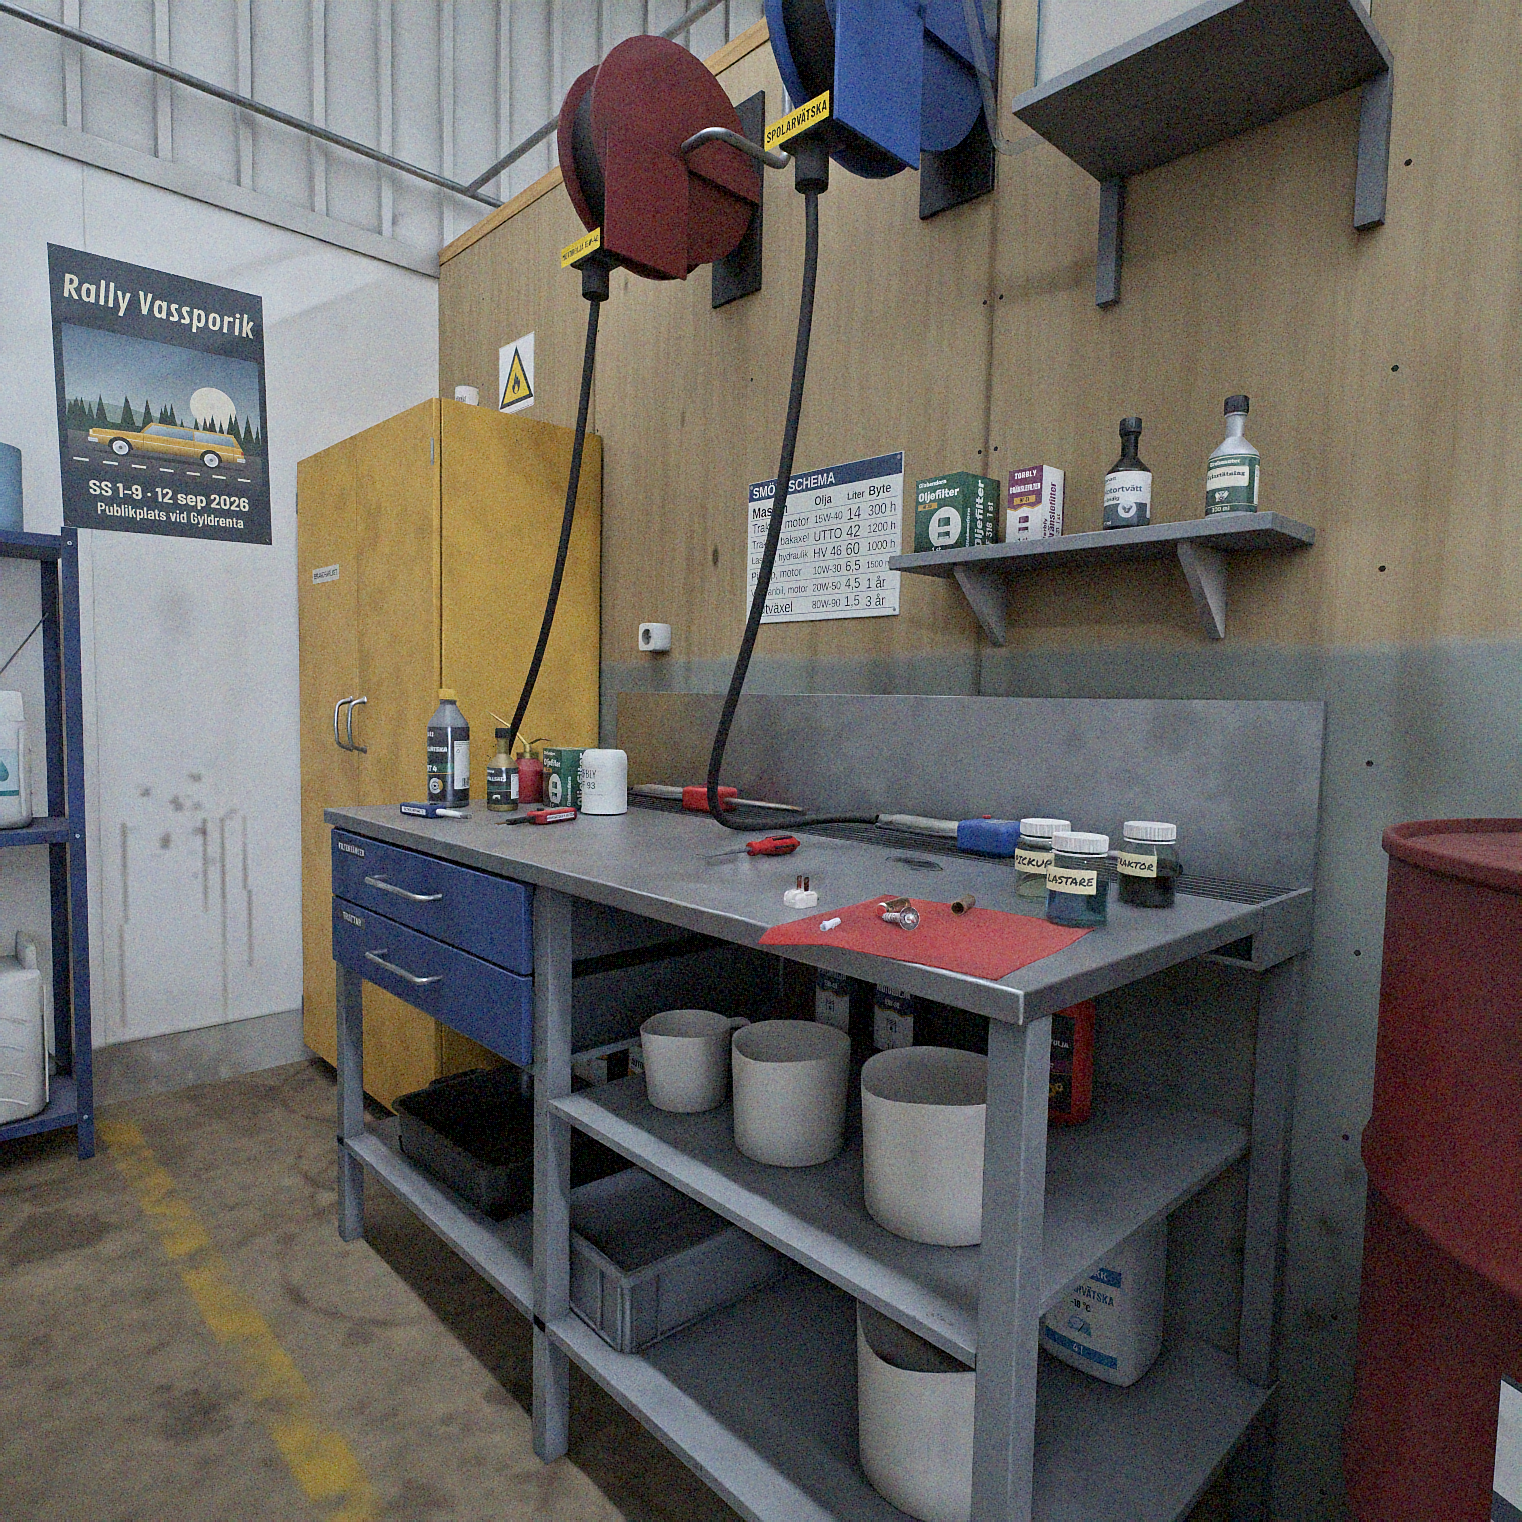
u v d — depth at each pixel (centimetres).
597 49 348.3
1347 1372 130.1
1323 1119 131.2
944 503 156.8
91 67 248.3
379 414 301.9
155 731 265.9
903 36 145.6
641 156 182.3
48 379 244.9
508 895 141.8
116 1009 263.8
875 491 183.6
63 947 254.0
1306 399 129.9
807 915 106.8
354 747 248.7
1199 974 142.7
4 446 221.1
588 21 345.1
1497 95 114.1
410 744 230.9
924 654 177.0
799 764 197.7
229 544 275.5
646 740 235.1
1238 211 135.4
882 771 182.0
